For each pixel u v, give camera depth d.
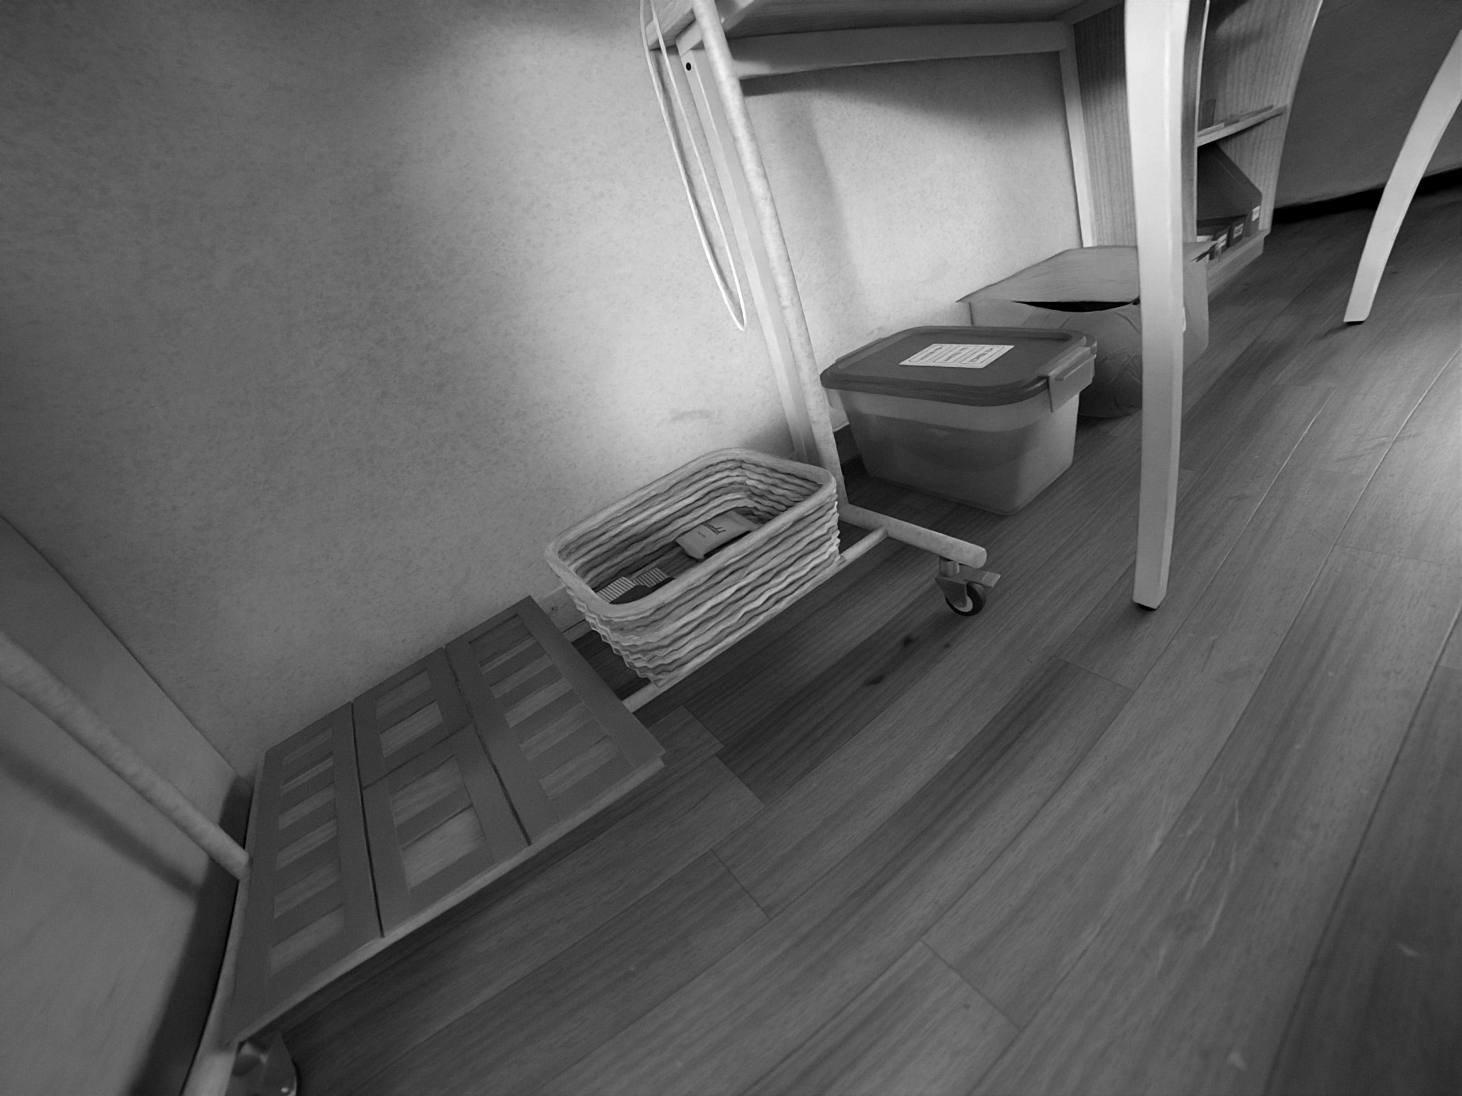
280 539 0.702
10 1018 0.344
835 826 0.512
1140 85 0.366
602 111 0.767
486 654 0.728
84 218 0.510
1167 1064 0.285
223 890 0.553
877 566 0.837
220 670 0.692
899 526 0.717
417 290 0.716
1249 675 0.474
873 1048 0.342
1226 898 0.339
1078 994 0.326
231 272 0.595
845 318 1.086
